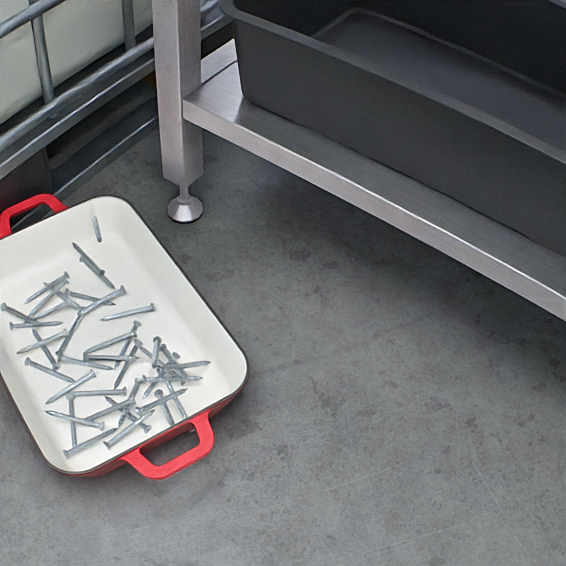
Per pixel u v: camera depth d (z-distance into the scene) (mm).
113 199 953
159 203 1037
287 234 1011
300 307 931
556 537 737
